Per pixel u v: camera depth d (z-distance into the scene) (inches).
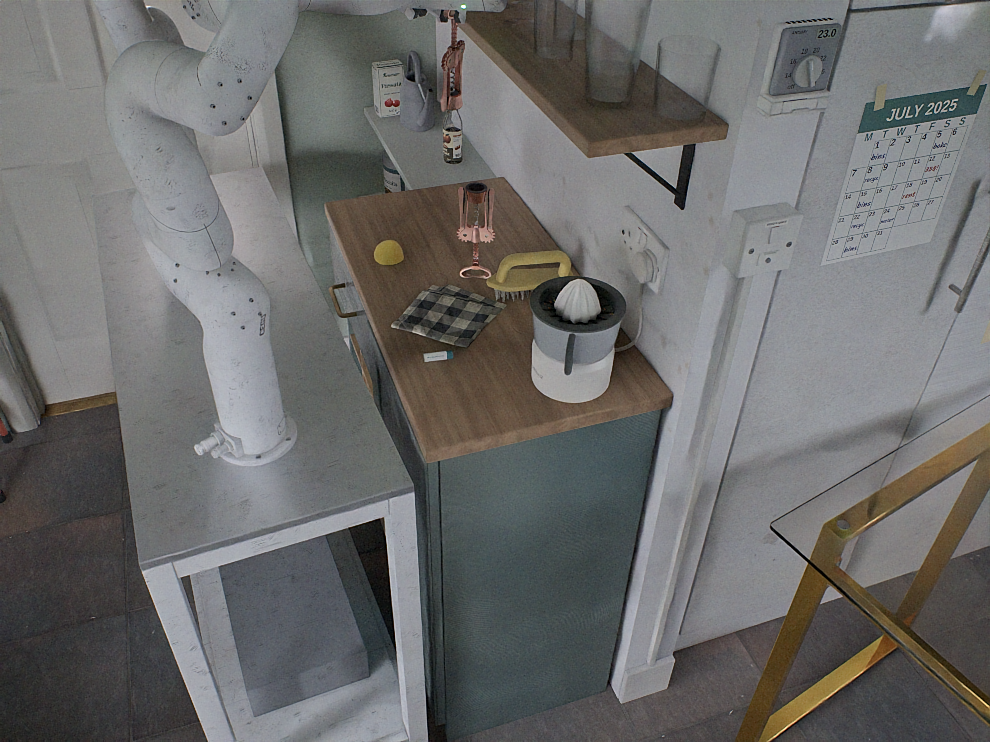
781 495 66.03
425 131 87.39
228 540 46.61
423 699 64.71
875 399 62.35
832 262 51.75
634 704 76.01
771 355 55.26
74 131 86.64
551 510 57.98
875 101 45.17
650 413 55.23
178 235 40.95
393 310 61.18
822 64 40.67
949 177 50.65
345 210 72.34
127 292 64.57
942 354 61.75
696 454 57.94
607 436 55.20
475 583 60.20
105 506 92.75
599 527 61.06
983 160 50.79
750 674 78.48
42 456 98.41
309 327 61.53
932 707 76.08
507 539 58.32
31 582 84.81
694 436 56.64
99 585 84.75
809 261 51.08
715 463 59.32
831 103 44.35
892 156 48.05
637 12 49.73
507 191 75.49
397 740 67.43
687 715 75.27
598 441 55.20
